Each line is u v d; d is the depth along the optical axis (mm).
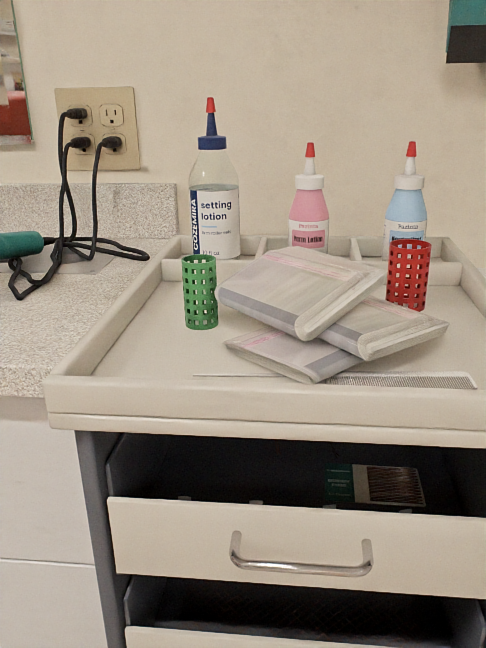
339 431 391
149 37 784
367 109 790
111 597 491
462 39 702
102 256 779
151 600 587
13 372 484
